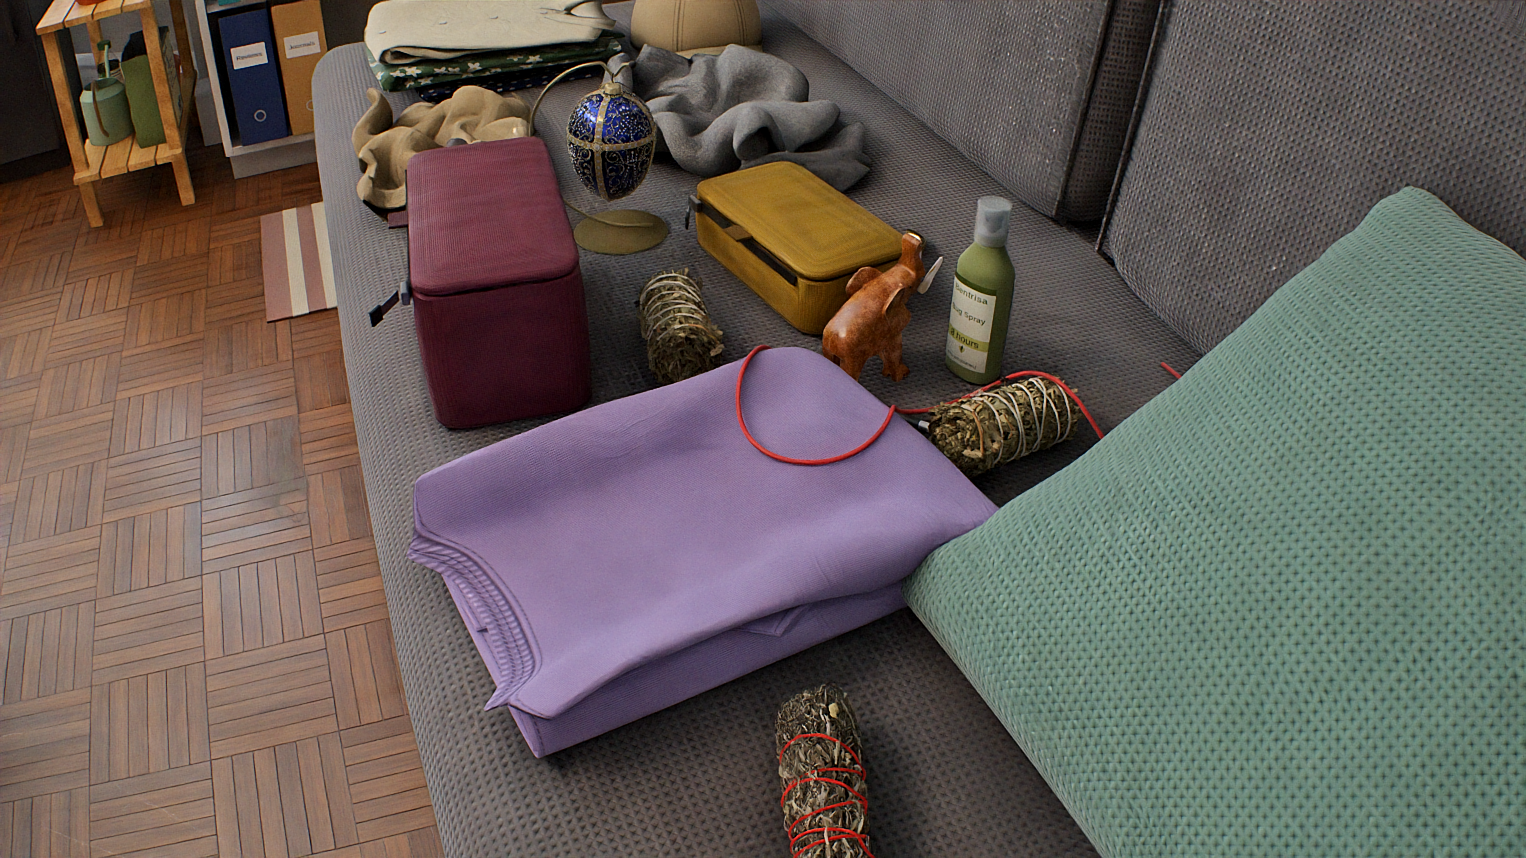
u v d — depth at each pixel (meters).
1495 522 0.448
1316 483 0.515
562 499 0.737
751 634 0.650
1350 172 0.728
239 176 2.268
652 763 0.612
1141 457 0.614
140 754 1.131
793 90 1.211
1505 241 0.615
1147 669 0.530
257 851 1.049
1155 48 0.900
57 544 1.387
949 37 1.181
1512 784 0.385
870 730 0.633
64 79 1.916
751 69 1.221
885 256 0.933
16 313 1.859
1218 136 0.845
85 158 2.031
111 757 1.123
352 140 1.183
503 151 0.931
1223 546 0.527
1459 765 0.404
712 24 1.423
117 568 1.358
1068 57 1.007
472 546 0.715
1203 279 0.885
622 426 0.751
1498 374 0.496
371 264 1.041
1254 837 0.457
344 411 1.629
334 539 1.416
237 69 2.091
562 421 0.749
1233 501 0.539
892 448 0.756
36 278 1.960
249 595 1.333
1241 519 0.529
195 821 1.070
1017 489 0.796
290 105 2.181
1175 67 0.880
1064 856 0.564
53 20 1.841
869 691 0.655
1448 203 0.653
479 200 0.857
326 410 1.631
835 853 0.524
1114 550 0.578
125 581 1.340
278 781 1.120
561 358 0.823
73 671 1.216
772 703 0.647
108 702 1.184
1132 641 0.543
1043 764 0.568
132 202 2.201
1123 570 0.567
